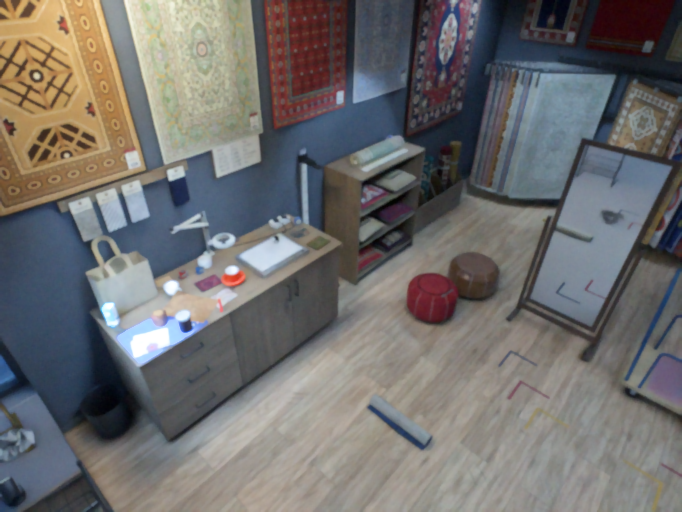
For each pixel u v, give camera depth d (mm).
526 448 2995
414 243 5027
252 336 3099
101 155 2442
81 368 2934
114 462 2874
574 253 3503
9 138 2093
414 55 4240
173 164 2800
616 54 4669
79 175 2398
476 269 4146
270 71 3062
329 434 3059
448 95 5036
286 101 3277
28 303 2500
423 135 5033
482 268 4160
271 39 2959
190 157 2893
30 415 2647
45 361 2722
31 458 2428
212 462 2883
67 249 2539
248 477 2806
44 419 2626
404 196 4730
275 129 3340
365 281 4449
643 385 3234
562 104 4854
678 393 3180
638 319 4052
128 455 2914
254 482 2781
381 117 4287
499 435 3072
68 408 2987
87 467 2844
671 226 4484
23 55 2004
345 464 2885
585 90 4762
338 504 2679
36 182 2255
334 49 3423
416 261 4742
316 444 2997
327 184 4015
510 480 2814
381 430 3090
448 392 3361
